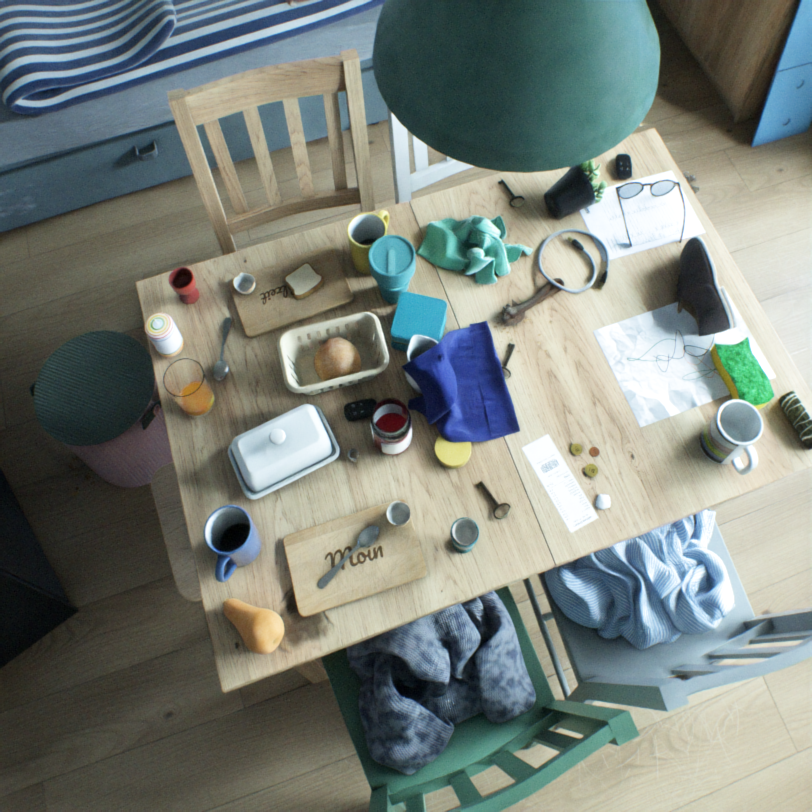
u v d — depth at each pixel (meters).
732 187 2.564
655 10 2.921
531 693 1.440
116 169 2.367
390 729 1.371
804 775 1.827
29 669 1.923
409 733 1.378
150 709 1.888
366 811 1.798
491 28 0.676
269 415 1.396
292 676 1.923
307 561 1.277
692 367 1.437
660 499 1.332
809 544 2.063
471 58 0.694
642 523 1.314
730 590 1.446
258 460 1.297
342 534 1.296
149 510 2.099
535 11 0.665
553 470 1.353
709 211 2.521
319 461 1.346
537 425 1.389
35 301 2.374
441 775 1.419
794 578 2.025
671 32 2.871
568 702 1.359
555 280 1.506
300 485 1.341
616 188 1.562
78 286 2.397
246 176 2.577
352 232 1.483
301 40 2.218
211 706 1.892
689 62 2.805
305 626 1.242
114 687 1.908
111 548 2.055
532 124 0.714
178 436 1.378
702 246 1.456
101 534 2.070
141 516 2.092
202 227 2.490
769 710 1.889
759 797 1.807
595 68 0.701
